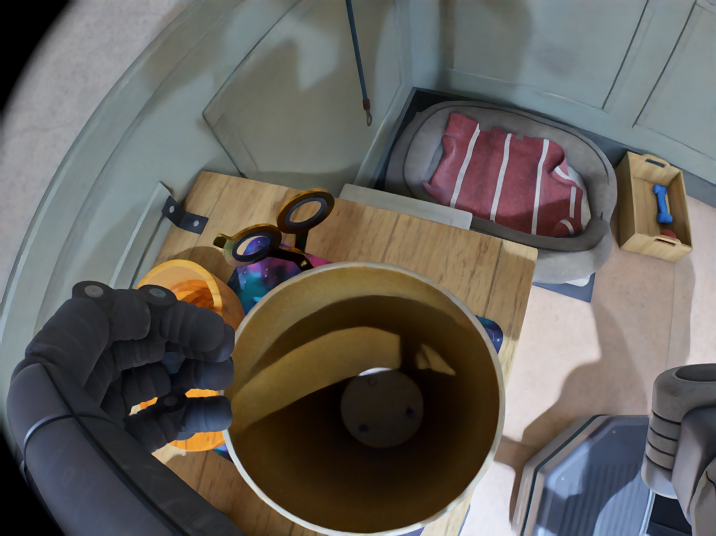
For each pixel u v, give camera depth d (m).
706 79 0.787
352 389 0.337
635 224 1.094
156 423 0.111
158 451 0.321
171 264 0.337
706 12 0.584
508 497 0.957
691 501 0.134
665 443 0.200
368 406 0.331
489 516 0.940
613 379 1.057
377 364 0.338
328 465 0.255
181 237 0.408
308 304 0.238
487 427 0.195
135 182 0.338
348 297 0.247
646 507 0.689
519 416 1.042
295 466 0.225
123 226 0.338
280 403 0.252
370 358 0.328
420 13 1.010
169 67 0.306
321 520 0.172
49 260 0.230
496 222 1.171
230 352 0.117
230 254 0.225
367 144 1.064
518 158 1.250
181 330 0.093
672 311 1.116
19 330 0.199
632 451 0.755
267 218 0.409
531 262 0.377
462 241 0.388
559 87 1.115
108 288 0.081
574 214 1.170
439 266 0.380
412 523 0.164
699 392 0.184
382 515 0.188
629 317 1.121
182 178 0.415
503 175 1.225
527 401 1.056
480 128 1.237
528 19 0.910
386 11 0.850
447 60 1.165
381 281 0.227
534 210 1.159
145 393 0.107
